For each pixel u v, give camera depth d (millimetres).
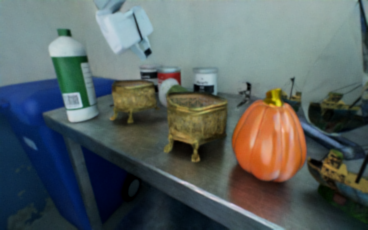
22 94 654
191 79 826
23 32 914
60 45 385
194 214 918
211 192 227
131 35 401
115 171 1078
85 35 1196
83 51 429
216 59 727
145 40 474
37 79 997
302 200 214
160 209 947
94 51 1195
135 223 871
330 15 497
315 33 527
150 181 295
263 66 635
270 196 220
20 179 991
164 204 978
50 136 690
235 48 671
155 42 877
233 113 504
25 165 1004
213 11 674
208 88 573
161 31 837
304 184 239
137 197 1268
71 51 400
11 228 979
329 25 504
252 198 217
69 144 562
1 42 842
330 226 183
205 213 242
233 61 691
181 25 768
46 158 757
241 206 206
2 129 892
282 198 217
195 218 896
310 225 184
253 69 658
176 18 771
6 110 712
